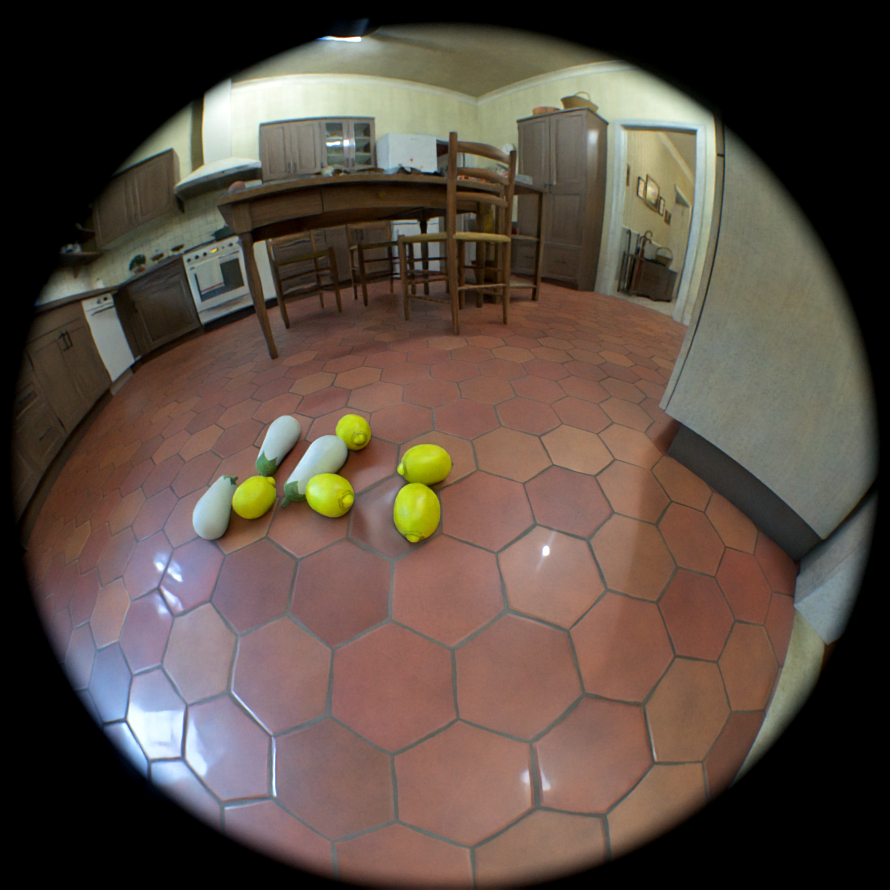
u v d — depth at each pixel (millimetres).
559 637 310
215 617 311
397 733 227
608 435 626
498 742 216
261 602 343
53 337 449
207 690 222
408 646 313
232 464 579
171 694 195
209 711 199
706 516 425
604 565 383
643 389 820
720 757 108
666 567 362
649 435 626
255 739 190
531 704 248
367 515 474
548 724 226
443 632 327
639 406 733
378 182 832
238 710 215
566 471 540
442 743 218
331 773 177
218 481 460
